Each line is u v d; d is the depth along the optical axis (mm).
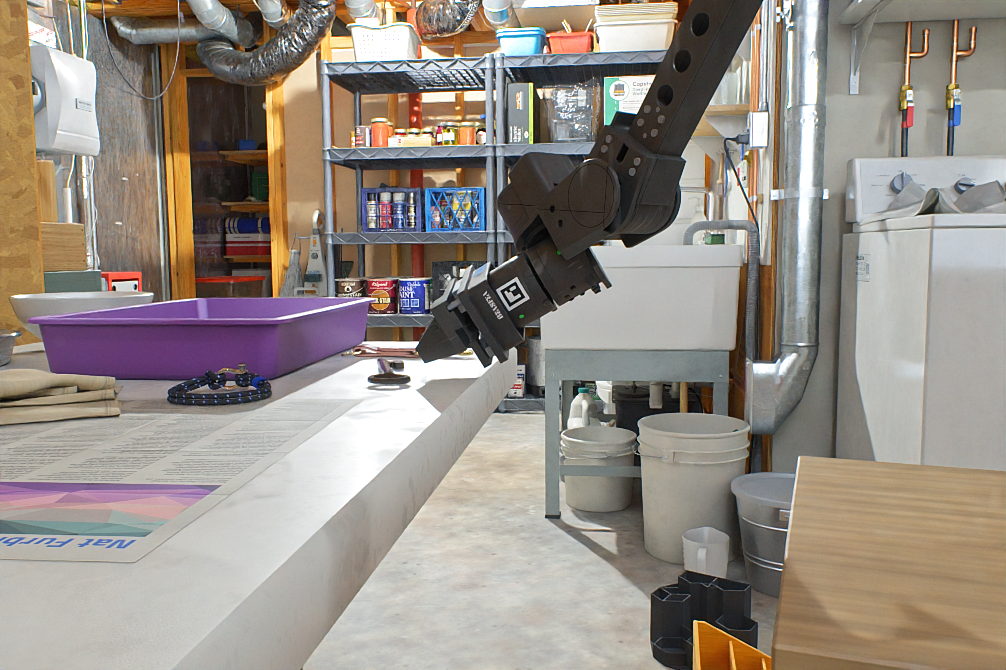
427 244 5204
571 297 727
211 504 376
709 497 2248
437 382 718
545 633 1889
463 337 719
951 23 2319
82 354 740
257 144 7489
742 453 2286
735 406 3172
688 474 2244
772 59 2398
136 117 5680
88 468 440
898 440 1850
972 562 403
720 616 1778
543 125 5040
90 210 3913
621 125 654
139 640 245
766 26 2429
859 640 324
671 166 642
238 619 264
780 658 321
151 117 5853
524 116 4287
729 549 2299
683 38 605
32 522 352
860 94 2368
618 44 4202
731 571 2243
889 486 532
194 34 5225
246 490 398
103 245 5311
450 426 589
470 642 1849
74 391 645
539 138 4656
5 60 1027
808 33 2248
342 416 574
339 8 5039
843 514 477
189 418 570
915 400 1747
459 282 757
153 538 331
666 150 638
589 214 651
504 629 1911
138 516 359
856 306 2178
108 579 291
